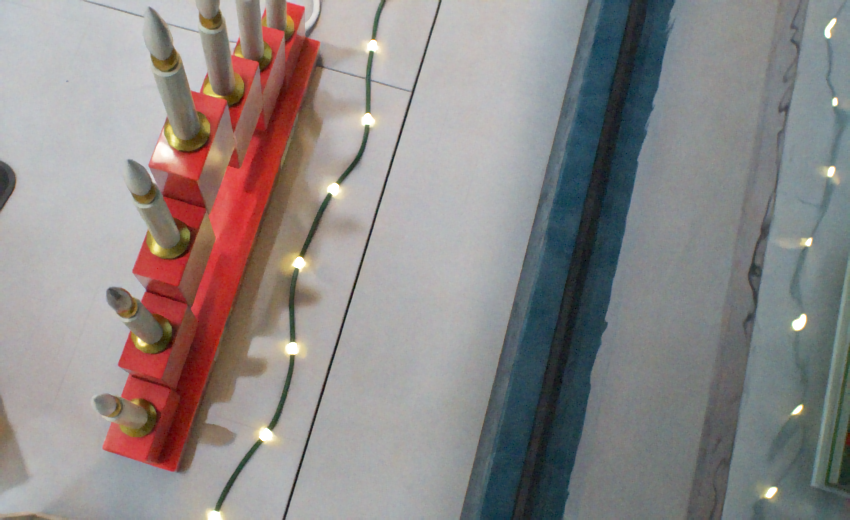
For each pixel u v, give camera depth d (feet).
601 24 2.117
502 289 2.115
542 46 2.299
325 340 2.083
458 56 2.291
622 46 2.083
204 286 2.045
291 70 2.153
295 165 2.208
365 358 2.068
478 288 2.116
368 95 2.248
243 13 1.658
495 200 2.179
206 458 2.006
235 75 1.675
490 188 2.188
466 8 2.331
